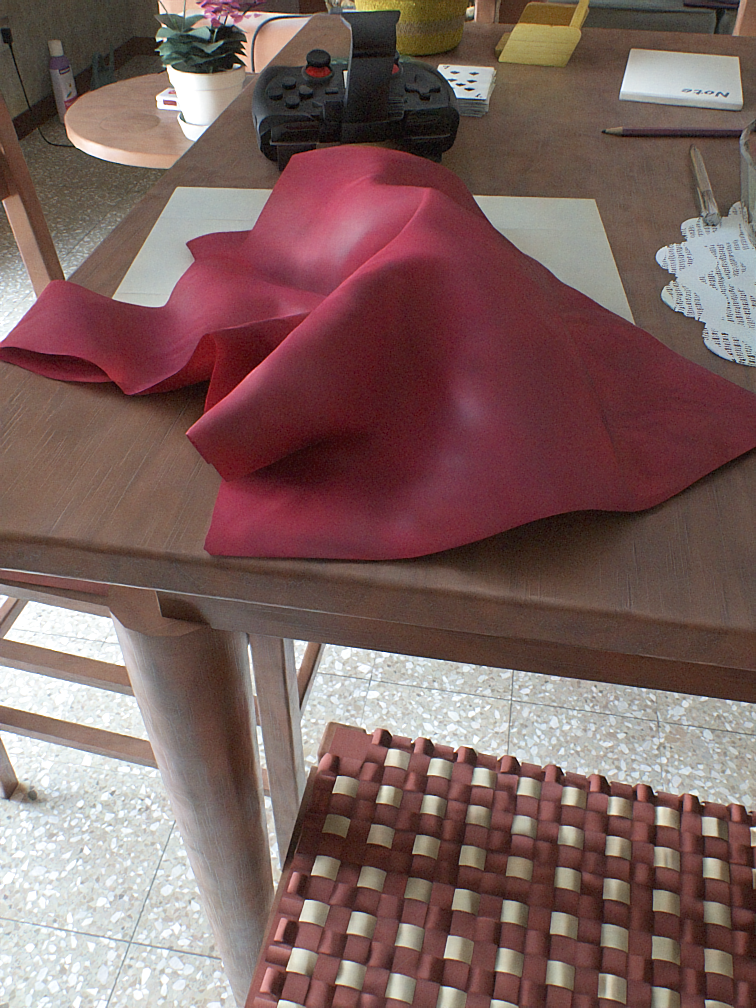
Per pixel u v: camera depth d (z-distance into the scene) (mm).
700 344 475
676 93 779
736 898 560
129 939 982
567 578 343
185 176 647
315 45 917
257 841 643
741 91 786
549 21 926
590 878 569
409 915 550
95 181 2617
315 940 538
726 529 365
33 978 951
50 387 439
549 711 1215
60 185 2592
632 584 341
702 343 476
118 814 1095
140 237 569
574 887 565
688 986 521
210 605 458
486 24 989
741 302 507
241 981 789
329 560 349
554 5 916
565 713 1213
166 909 1007
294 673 814
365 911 553
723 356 465
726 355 464
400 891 562
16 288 2115
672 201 620
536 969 527
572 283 525
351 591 346
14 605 1048
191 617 467
